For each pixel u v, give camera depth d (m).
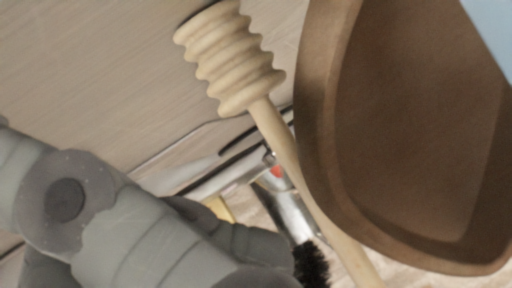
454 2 0.279
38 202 0.194
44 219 0.193
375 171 0.272
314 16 0.244
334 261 2.976
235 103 0.314
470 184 0.289
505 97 0.293
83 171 0.195
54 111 0.330
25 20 0.223
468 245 0.283
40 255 0.212
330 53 0.240
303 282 2.891
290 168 0.318
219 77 0.316
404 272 2.948
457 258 0.274
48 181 0.195
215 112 0.606
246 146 0.854
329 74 0.240
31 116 0.317
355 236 0.256
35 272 0.208
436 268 0.267
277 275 0.186
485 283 2.916
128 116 0.428
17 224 0.198
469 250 0.281
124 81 0.353
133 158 0.576
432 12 0.276
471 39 0.285
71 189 0.193
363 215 0.254
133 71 0.346
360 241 0.258
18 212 0.195
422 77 0.278
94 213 0.192
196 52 0.318
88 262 0.190
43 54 0.258
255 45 0.320
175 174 0.976
